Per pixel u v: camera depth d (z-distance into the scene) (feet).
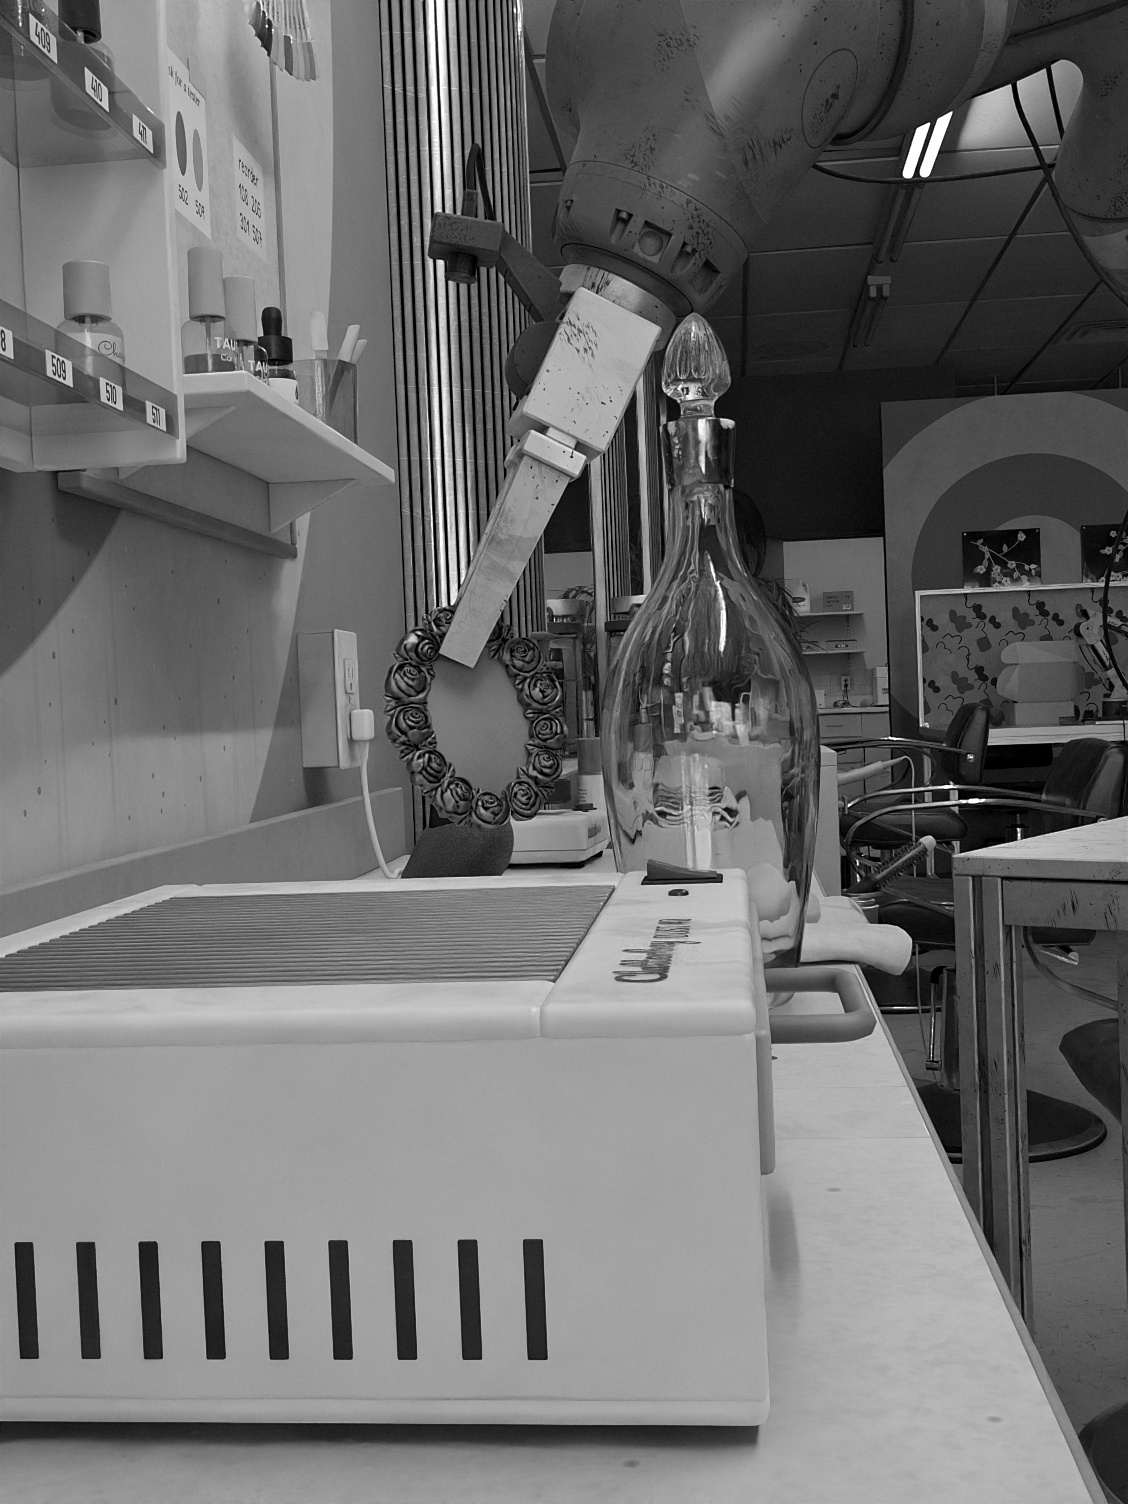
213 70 3.780
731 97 2.575
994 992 4.169
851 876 20.874
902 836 16.698
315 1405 1.057
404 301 5.930
